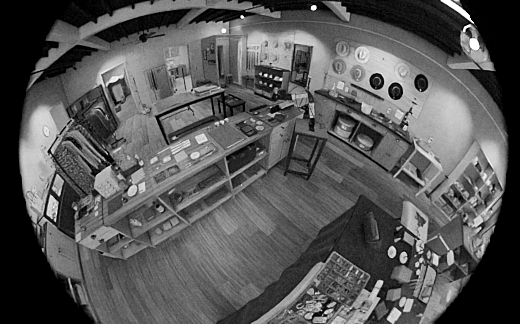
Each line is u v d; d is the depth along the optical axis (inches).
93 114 44.02
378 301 10.16
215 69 161.33
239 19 144.76
